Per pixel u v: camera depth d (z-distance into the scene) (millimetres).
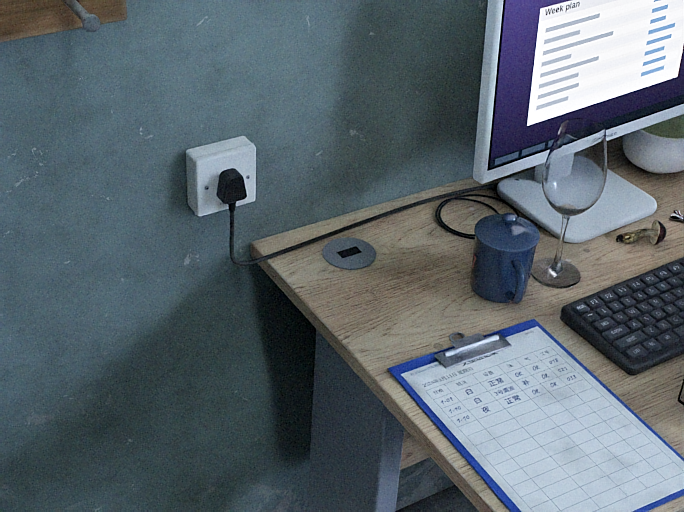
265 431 1879
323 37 1517
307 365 1847
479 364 1439
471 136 1766
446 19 1614
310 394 1889
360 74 1583
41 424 1616
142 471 1775
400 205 1730
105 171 1448
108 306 1566
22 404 1578
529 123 1564
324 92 1567
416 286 1569
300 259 1606
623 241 1675
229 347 1731
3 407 1564
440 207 1725
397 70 1615
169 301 1619
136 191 1489
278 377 1826
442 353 1447
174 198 1527
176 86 1437
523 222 1535
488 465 1300
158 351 1659
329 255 1614
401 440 1561
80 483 1718
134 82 1402
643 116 1701
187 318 1654
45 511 1710
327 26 1511
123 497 1783
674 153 1790
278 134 1563
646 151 1800
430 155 1741
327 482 1733
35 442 1628
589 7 1527
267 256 1598
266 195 1609
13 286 1468
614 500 1269
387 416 1516
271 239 1641
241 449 1871
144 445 1747
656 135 1895
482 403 1382
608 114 1652
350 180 1680
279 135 1565
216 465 1859
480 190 1776
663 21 1627
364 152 1665
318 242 1641
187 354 1693
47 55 1324
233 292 1675
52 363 1568
